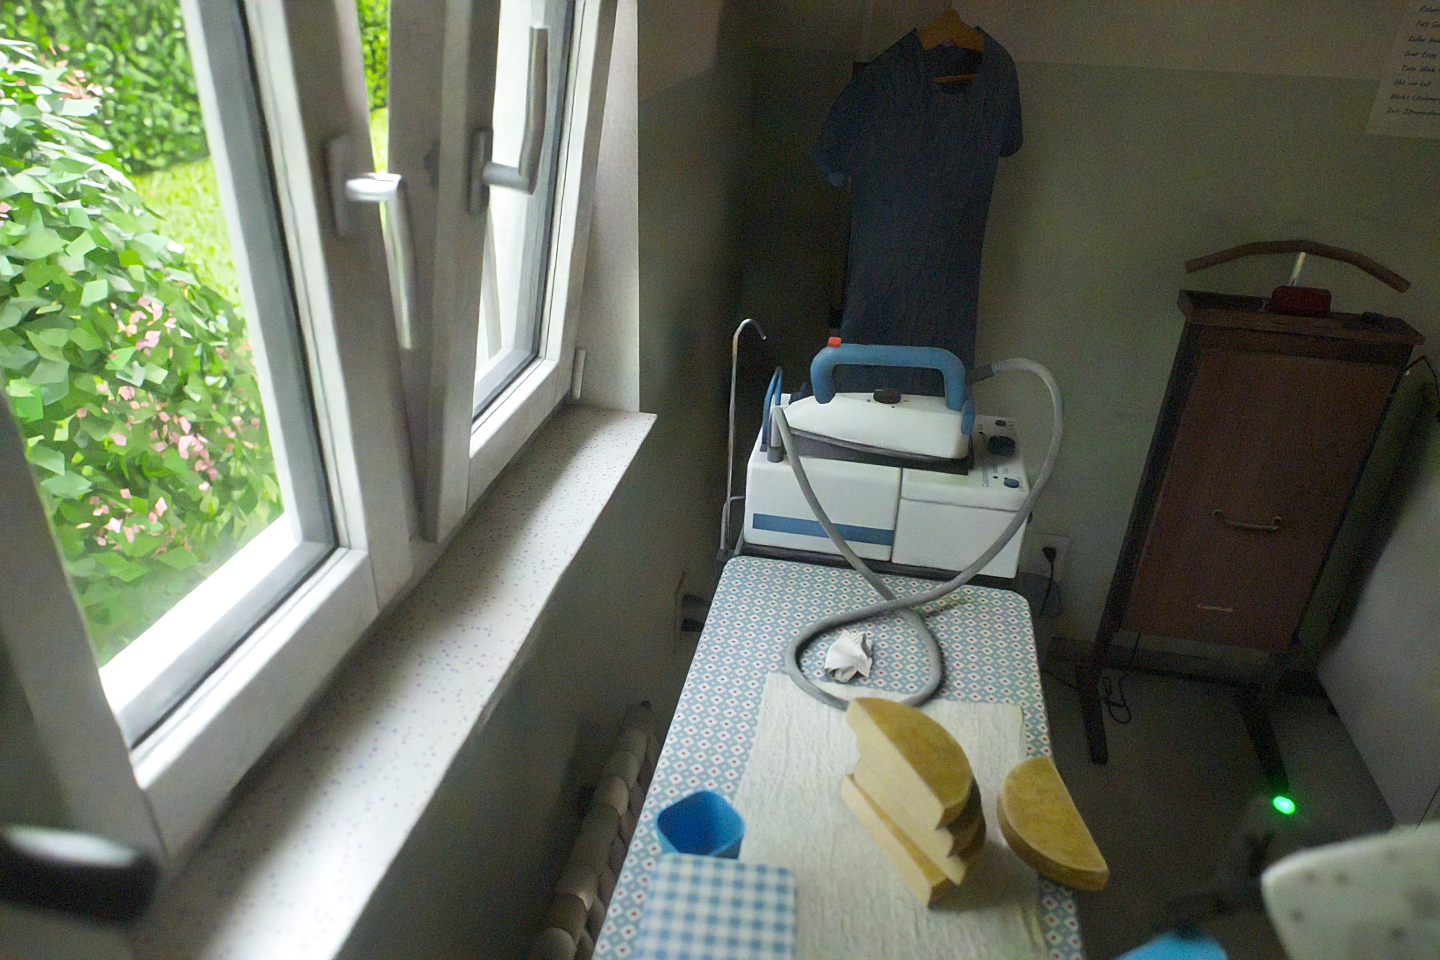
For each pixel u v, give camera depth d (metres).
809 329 2.303
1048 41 1.935
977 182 1.871
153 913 0.668
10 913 0.417
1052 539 2.428
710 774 0.968
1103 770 2.235
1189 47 1.895
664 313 1.514
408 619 0.968
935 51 1.712
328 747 0.811
